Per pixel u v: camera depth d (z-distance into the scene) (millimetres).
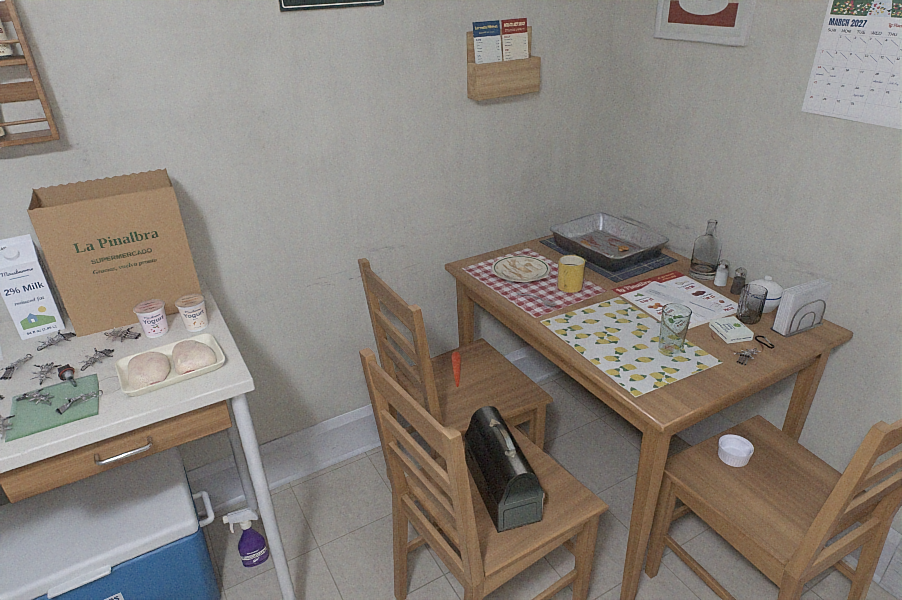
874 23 1443
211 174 1673
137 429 1244
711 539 1965
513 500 1428
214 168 1670
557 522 1492
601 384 1501
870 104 1496
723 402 1440
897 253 1539
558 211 2385
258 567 1925
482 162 2108
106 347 1422
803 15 1582
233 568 1924
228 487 2122
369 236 2004
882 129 1493
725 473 1615
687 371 1514
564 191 2357
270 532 1542
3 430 1172
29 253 1410
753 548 1453
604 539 1978
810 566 1342
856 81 1510
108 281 1444
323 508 2127
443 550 1470
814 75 1593
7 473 1148
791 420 1821
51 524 1616
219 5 1515
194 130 1605
